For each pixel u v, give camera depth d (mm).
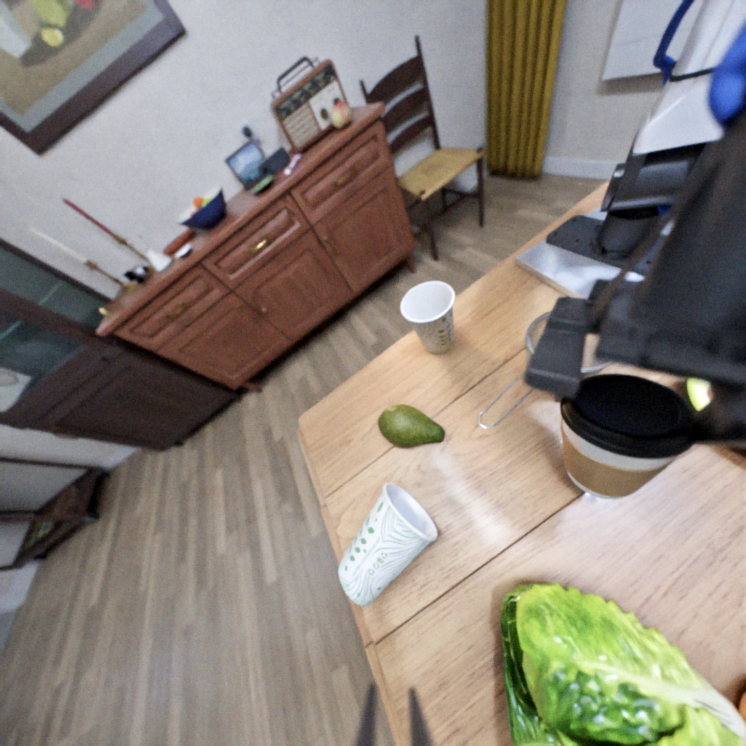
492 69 1356
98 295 1241
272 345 1460
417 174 1455
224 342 1297
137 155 1047
